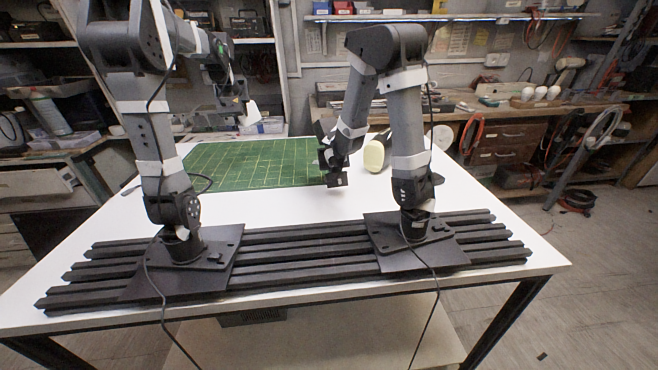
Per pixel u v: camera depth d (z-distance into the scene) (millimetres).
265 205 721
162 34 367
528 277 562
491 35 1789
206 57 535
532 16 1518
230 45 645
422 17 1470
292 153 1016
